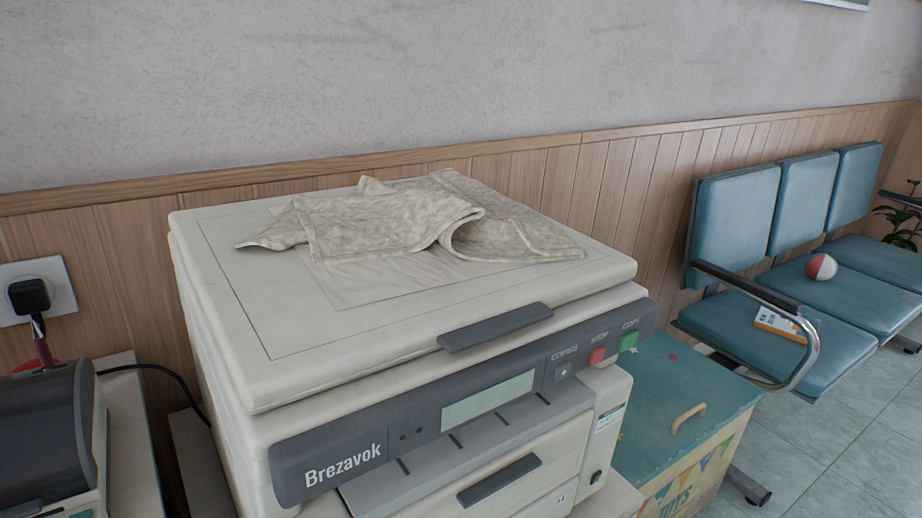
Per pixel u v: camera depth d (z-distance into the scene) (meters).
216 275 0.475
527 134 1.022
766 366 1.331
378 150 0.844
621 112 1.162
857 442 1.671
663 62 1.177
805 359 1.196
